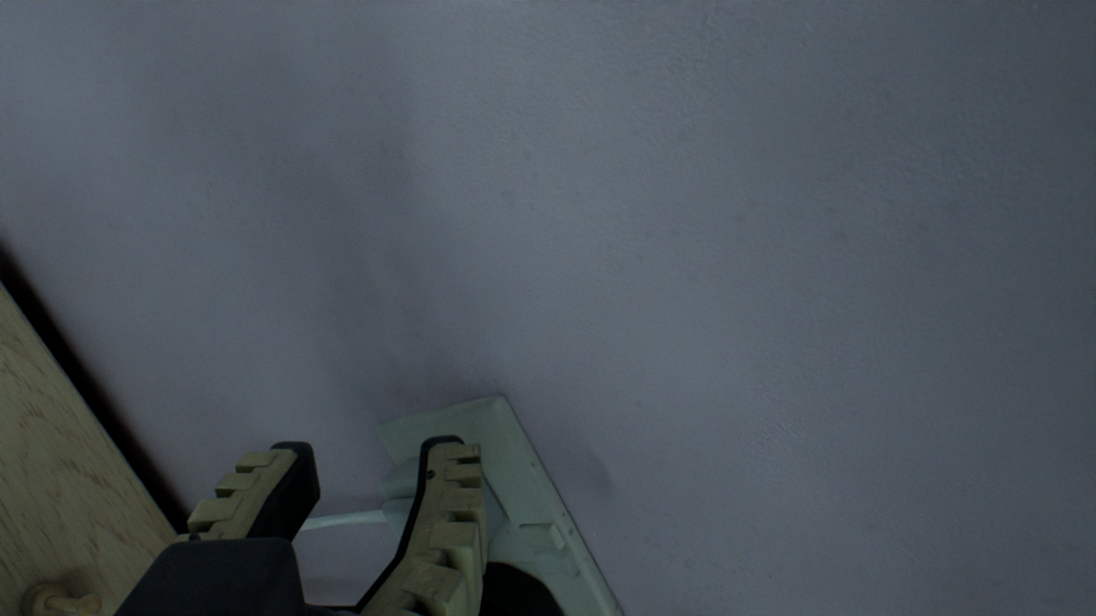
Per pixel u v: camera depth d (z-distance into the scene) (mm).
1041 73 136
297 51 240
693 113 176
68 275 432
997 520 182
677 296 203
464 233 237
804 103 161
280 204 285
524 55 194
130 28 284
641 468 243
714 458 223
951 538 191
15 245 455
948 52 142
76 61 317
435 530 163
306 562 438
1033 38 134
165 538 481
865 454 193
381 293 276
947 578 197
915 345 172
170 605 99
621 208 199
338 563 413
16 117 373
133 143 323
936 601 203
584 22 180
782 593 234
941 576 198
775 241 179
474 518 172
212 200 310
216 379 389
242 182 292
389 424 302
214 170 298
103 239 384
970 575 193
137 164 329
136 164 330
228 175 295
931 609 205
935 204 156
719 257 190
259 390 367
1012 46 136
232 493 183
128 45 290
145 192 337
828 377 189
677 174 185
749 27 160
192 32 265
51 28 315
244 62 257
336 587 430
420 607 145
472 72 206
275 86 254
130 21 282
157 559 109
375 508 358
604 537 270
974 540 188
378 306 281
